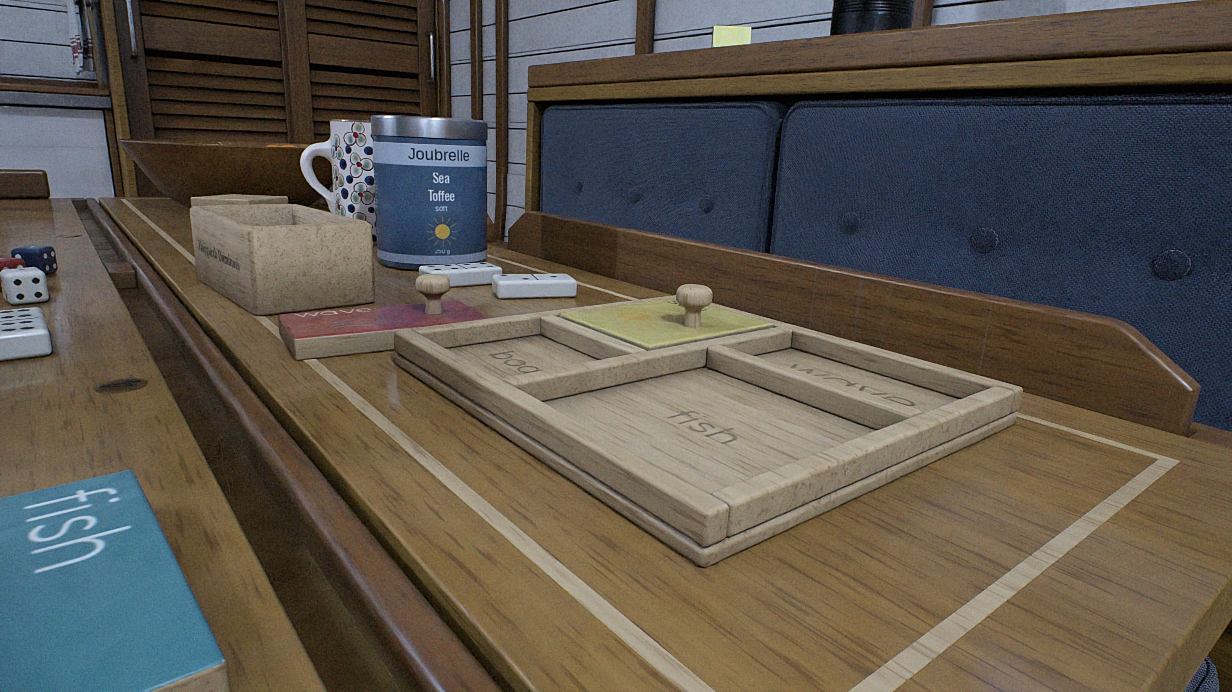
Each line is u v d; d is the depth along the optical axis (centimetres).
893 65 77.6
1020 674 14.1
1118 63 61.5
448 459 22.4
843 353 32.4
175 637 12.5
